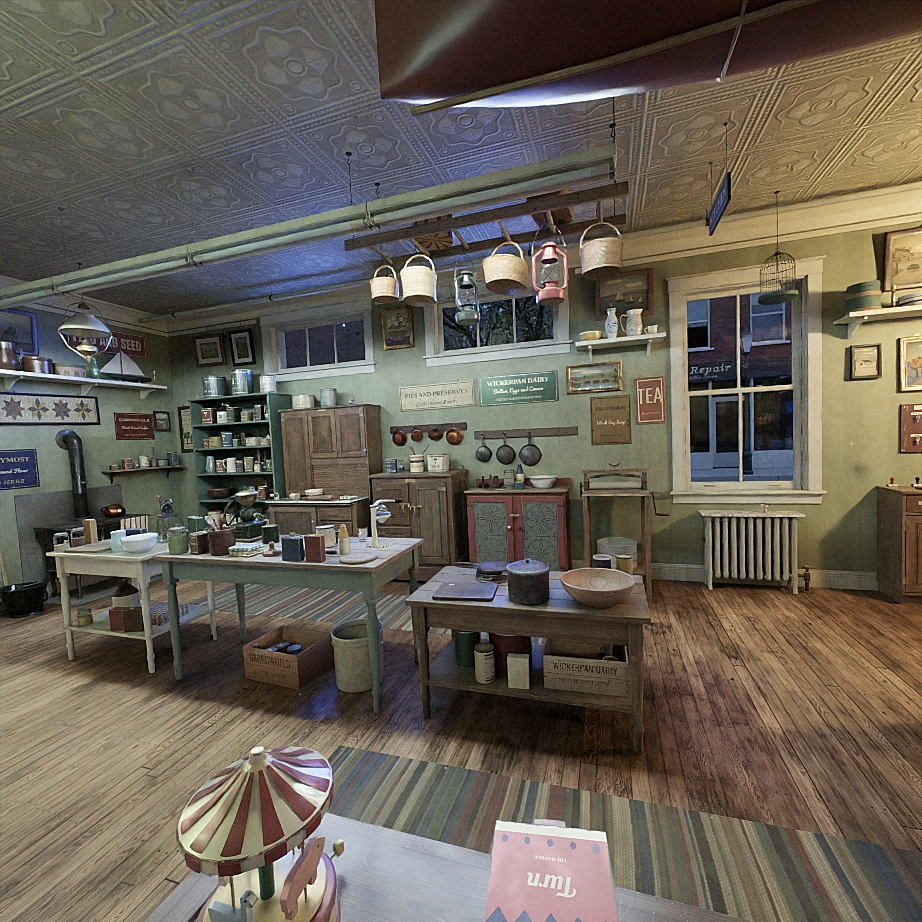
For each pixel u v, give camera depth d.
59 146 2.441
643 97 2.282
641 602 2.007
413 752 1.996
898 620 3.071
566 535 3.955
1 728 2.317
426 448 4.539
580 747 1.978
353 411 4.621
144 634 2.843
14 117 2.219
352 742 2.082
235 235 2.546
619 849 1.483
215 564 2.585
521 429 4.419
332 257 4.061
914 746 1.890
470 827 1.593
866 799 1.638
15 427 4.271
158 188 2.873
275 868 0.611
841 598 3.496
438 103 1.372
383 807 1.698
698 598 3.632
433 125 2.414
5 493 4.187
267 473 4.968
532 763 1.895
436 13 1.223
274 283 4.640
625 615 1.875
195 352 5.598
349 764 1.934
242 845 0.492
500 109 2.319
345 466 4.730
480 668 2.158
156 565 2.868
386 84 1.414
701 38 1.163
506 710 2.270
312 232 2.402
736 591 3.746
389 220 2.284
